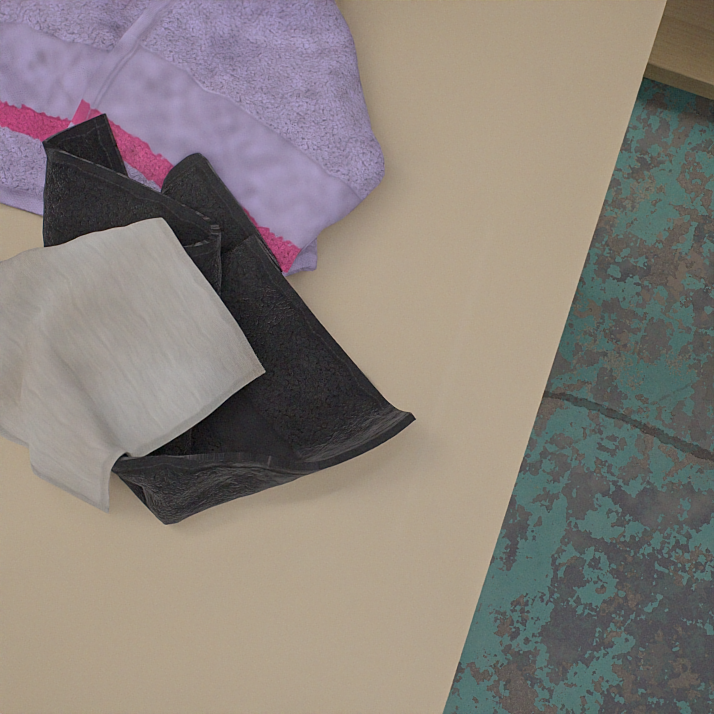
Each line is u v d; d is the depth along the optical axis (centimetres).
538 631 143.4
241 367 71.6
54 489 72.3
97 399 70.5
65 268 72.0
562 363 149.3
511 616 143.7
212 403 71.1
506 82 77.1
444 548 71.8
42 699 70.1
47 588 71.3
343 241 75.2
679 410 148.3
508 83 77.1
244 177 72.7
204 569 71.5
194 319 70.4
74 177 72.6
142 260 71.0
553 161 76.2
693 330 150.1
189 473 68.4
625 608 143.9
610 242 152.1
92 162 72.7
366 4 78.1
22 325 73.1
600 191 75.9
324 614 71.1
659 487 146.6
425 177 76.0
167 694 70.2
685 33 142.2
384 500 72.3
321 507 72.2
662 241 152.2
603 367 149.2
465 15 78.0
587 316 150.4
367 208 75.6
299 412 72.8
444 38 77.7
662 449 147.4
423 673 70.5
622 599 144.1
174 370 70.6
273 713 70.0
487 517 72.1
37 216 75.4
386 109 76.8
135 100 72.5
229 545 71.8
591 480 146.7
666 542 145.4
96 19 75.0
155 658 70.6
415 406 73.3
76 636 70.8
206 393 70.9
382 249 75.1
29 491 72.3
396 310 74.4
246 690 70.3
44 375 70.3
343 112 73.6
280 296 72.3
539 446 147.4
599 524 145.7
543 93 77.0
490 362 73.8
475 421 73.2
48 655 70.6
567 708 141.8
